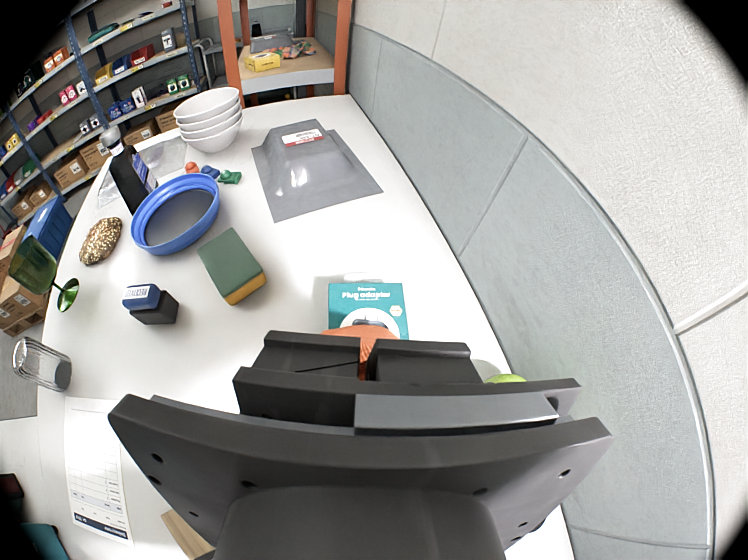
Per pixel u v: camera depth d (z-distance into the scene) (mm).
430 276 388
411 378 59
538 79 169
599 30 89
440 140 356
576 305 218
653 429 139
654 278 135
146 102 1347
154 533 173
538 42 145
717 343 86
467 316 366
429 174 417
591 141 152
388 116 490
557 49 134
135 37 887
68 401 210
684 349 114
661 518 106
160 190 379
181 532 175
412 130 421
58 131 1017
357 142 530
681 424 111
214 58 1488
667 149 94
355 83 606
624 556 132
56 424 186
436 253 410
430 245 415
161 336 292
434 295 375
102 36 579
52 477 142
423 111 368
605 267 178
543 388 51
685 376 112
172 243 326
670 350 126
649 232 131
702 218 86
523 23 145
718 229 76
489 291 353
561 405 53
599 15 80
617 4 60
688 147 78
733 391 69
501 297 331
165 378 269
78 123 1144
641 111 100
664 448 124
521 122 213
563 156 185
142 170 343
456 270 400
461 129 304
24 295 705
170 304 291
